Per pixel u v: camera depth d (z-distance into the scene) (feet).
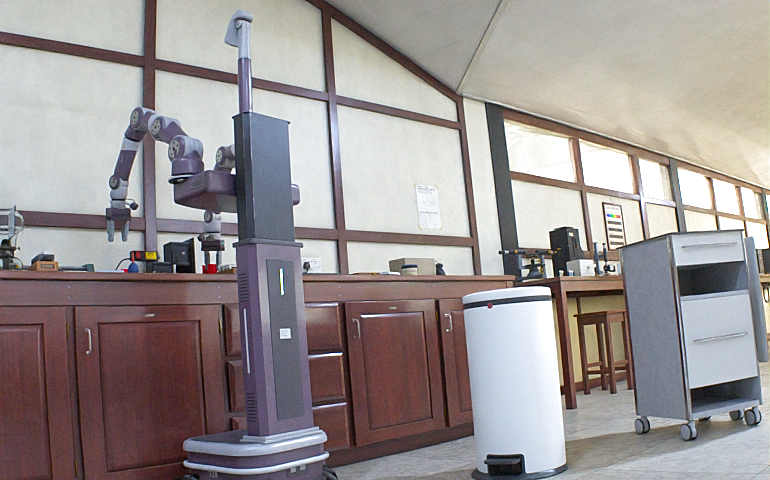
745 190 30.613
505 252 15.162
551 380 8.086
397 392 10.492
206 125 11.720
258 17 12.852
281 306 7.428
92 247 10.009
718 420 9.955
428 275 11.380
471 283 12.138
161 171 11.005
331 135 13.501
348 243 13.437
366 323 10.314
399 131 14.928
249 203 7.415
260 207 7.489
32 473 6.765
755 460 6.909
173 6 11.612
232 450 6.873
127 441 7.573
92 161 10.215
